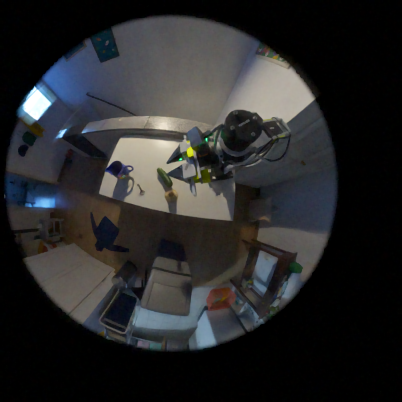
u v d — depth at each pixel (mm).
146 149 588
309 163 247
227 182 514
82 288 355
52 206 1132
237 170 867
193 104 1096
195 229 1127
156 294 320
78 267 589
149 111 1355
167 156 572
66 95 640
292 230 445
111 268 900
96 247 1008
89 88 714
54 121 779
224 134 105
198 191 516
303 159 269
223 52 290
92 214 1150
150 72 661
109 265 943
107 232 1091
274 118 140
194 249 1053
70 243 970
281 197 724
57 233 941
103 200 1218
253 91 365
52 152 976
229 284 834
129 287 846
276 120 137
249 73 318
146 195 511
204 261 997
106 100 1042
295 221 441
